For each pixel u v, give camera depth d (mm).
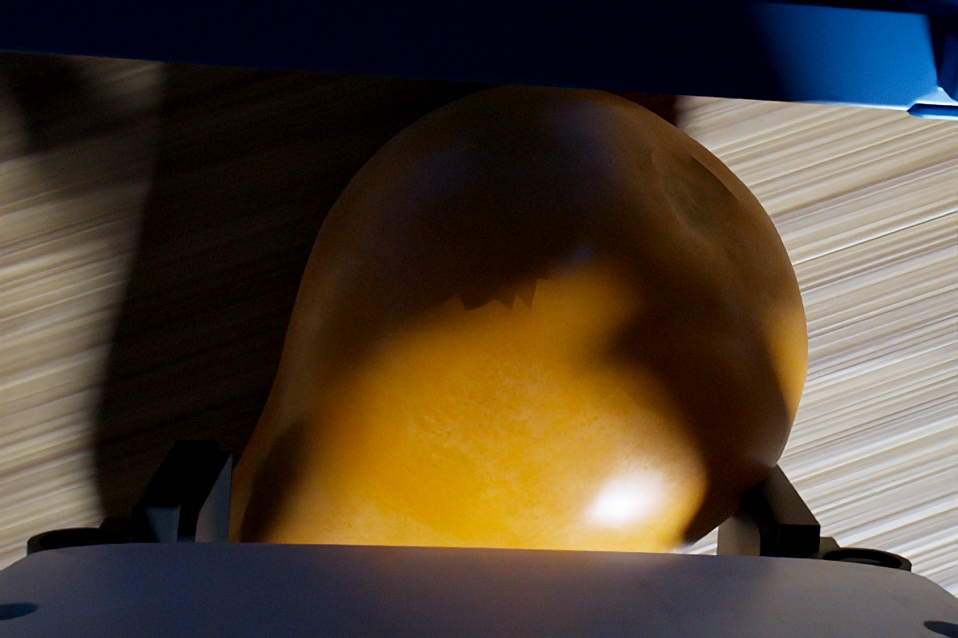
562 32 158
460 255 237
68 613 167
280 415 258
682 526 249
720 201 265
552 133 248
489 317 235
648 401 239
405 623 163
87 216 283
